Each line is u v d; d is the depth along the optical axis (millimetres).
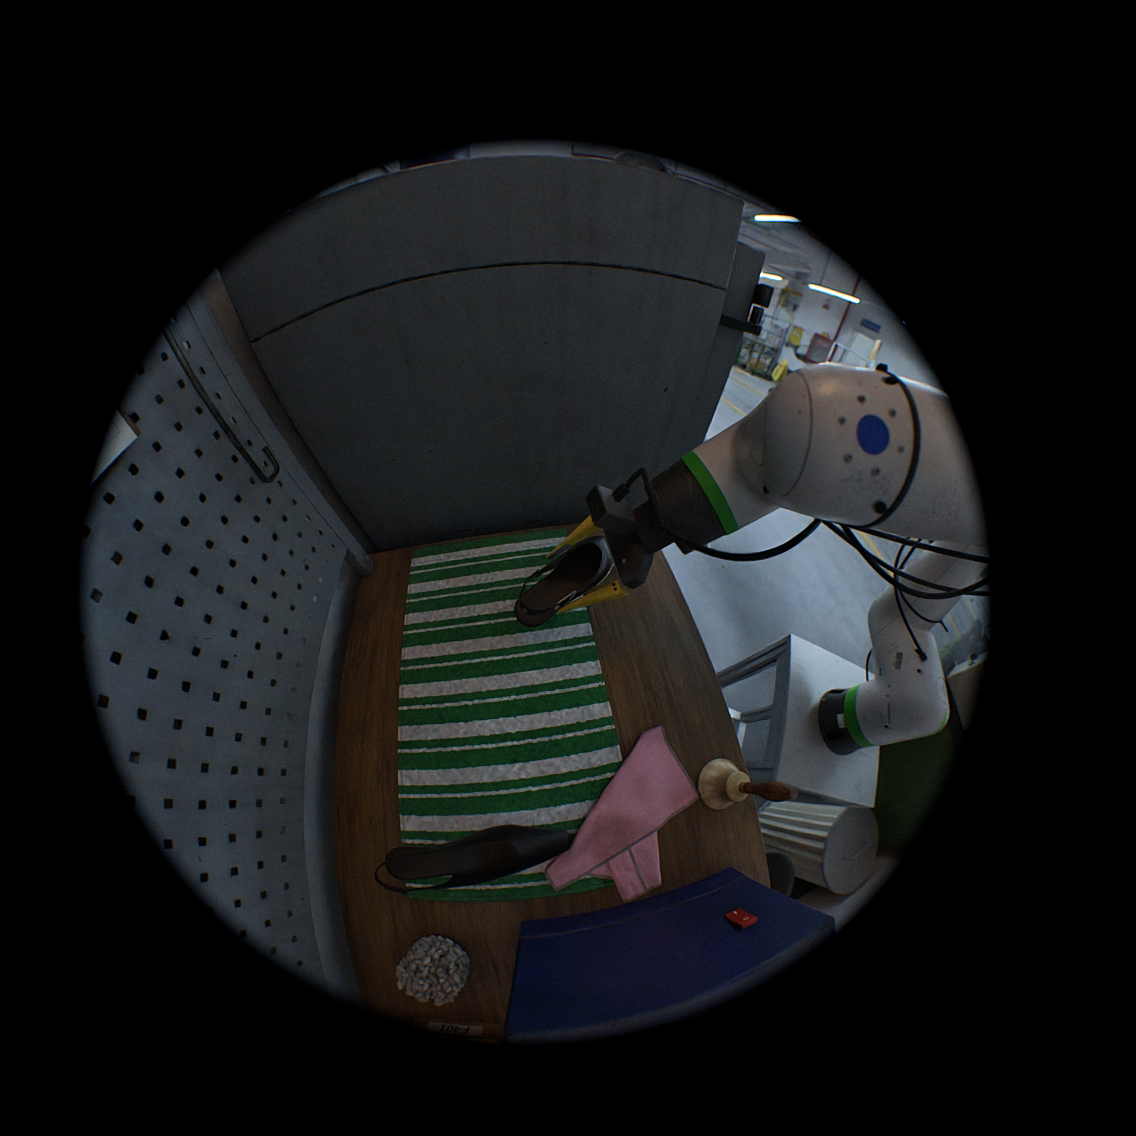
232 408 198
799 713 413
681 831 300
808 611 1334
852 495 92
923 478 60
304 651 333
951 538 66
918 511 71
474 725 398
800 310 3557
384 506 550
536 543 589
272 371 260
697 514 239
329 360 282
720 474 215
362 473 469
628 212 164
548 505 628
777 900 146
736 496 214
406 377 340
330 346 266
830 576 1465
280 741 249
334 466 439
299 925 140
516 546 586
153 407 97
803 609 1344
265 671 255
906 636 254
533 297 270
